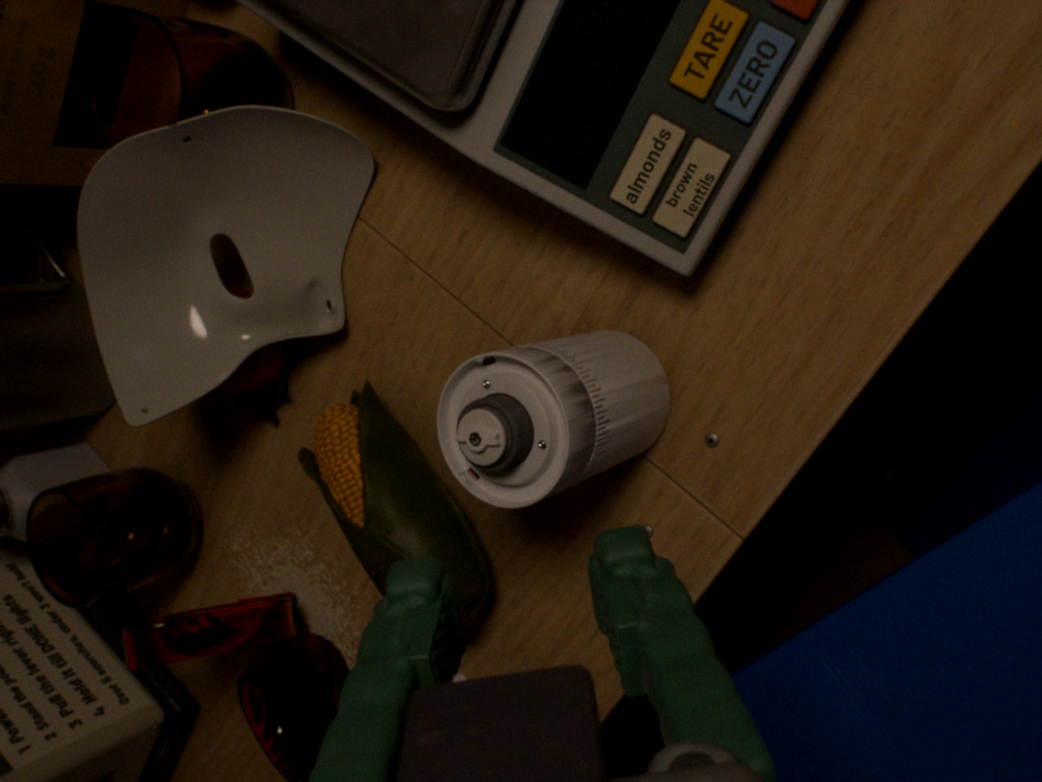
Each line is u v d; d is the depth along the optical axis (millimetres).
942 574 543
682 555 472
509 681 163
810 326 422
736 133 391
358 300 554
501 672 542
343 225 546
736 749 191
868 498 1307
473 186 502
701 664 218
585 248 473
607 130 402
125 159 480
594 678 510
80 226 489
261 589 636
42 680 636
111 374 509
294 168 525
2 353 598
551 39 395
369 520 496
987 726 543
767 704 611
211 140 498
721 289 440
